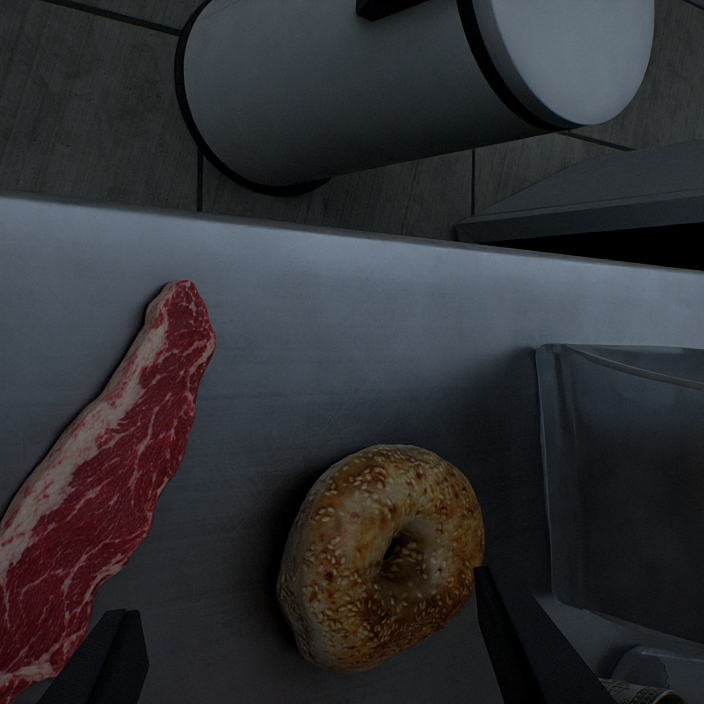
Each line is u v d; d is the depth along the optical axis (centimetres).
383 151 115.6
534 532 44.4
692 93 227.7
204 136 132.9
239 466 33.1
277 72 114.9
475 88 96.0
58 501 27.6
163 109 131.3
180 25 133.0
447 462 36.3
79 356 29.1
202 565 32.2
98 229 29.5
